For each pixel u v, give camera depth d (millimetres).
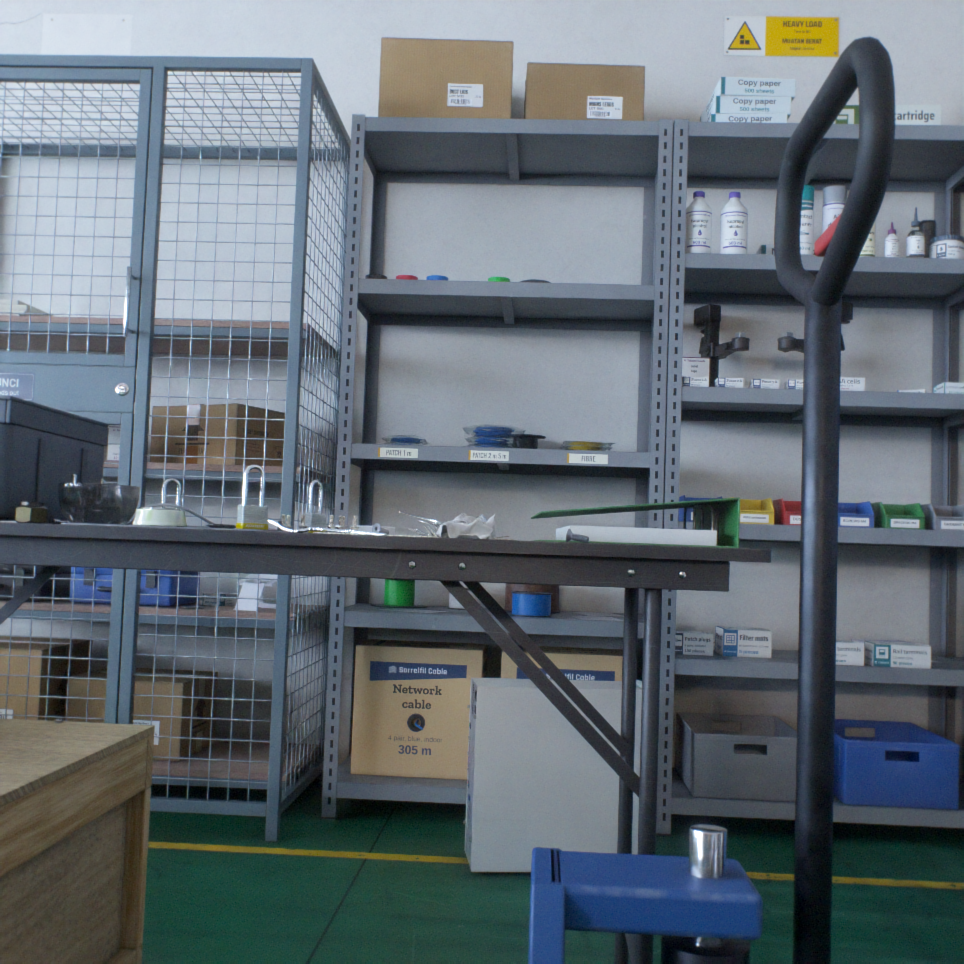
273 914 2239
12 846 948
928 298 3463
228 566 1574
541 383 3518
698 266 3065
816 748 1004
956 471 3428
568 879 983
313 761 3352
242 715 3502
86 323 3119
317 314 3570
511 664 3132
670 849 2841
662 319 3059
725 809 2971
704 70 3553
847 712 3406
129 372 2872
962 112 3502
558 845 2575
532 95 3206
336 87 3613
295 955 2022
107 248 3620
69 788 1061
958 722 3387
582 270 3534
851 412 3402
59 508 1780
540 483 3499
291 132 3611
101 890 1201
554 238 3545
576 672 3124
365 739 3145
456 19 3606
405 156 3431
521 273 3543
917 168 3375
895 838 3037
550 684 1589
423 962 2011
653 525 3026
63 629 3549
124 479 2855
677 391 3045
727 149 3274
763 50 3545
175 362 3584
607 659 3123
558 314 3456
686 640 3138
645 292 3069
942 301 3460
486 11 3602
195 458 3201
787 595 3438
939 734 3382
